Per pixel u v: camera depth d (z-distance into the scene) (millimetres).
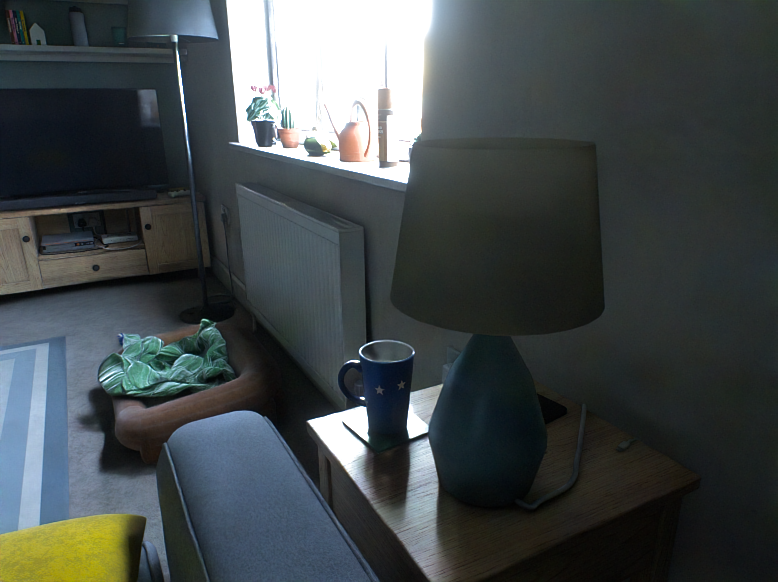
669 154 755
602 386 924
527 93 966
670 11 722
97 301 3167
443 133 1200
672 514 759
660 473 750
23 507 1539
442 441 679
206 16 2448
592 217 566
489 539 641
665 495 713
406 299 603
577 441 822
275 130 2372
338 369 1714
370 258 1611
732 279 708
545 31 909
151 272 3390
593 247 572
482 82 1064
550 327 552
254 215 2263
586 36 841
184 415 1704
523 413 656
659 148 766
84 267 3214
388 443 815
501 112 1031
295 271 1928
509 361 657
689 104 720
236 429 761
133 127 3341
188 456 713
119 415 1795
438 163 552
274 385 1886
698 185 727
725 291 718
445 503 699
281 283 2098
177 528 637
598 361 923
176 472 704
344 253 1560
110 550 654
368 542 780
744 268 693
